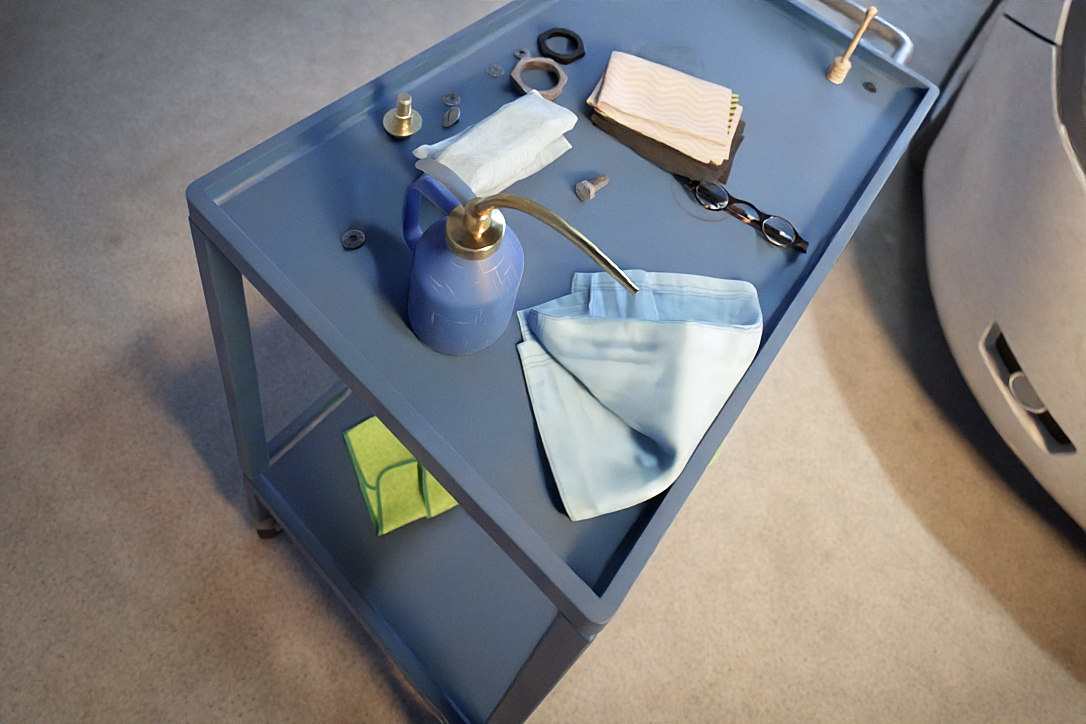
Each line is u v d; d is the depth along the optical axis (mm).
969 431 1461
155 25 1733
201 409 1175
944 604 1222
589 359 549
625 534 491
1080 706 1161
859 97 890
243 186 611
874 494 1327
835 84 898
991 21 2059
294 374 1246
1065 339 1067
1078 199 1080
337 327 546
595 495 488
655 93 786
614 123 750
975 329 1243
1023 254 1148
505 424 524
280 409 1202
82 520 1040
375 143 676
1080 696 1171
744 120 814
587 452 513
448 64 770
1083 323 1045
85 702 912
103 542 1028
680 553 1186
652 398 521
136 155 1475
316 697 964
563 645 482
